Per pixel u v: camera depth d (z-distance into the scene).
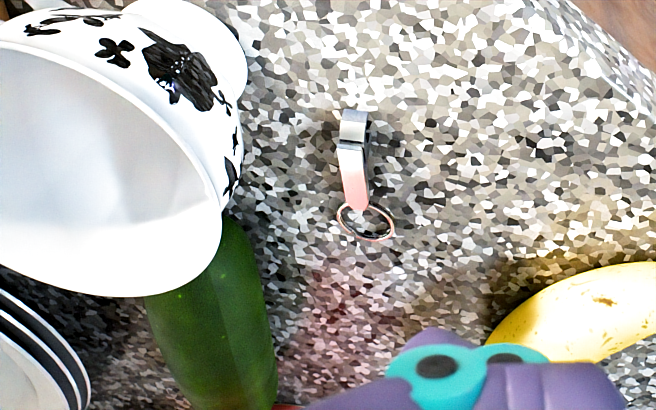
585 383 0.074
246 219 0.275
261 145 0.251
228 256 0.251
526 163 0.241
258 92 0.236
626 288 0.242
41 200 0.204
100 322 0.332
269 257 0.288
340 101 0.234
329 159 0.251
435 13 0.210
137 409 0.378
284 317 0.311
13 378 0.334
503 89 0.223
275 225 0.275
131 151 0.223
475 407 0.072
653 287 0.241
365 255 0.280
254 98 0.238
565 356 0.240
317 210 0.267
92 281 0.195
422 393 0.071
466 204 0.256
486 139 0.236
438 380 0.074
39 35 0.157
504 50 0.215
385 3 0.210
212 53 0.217
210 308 0.244
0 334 0.287
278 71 0.230
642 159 0.233
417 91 0.228
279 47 0.224
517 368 0.077
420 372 0.075
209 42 0.216
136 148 0.224
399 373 0.076
